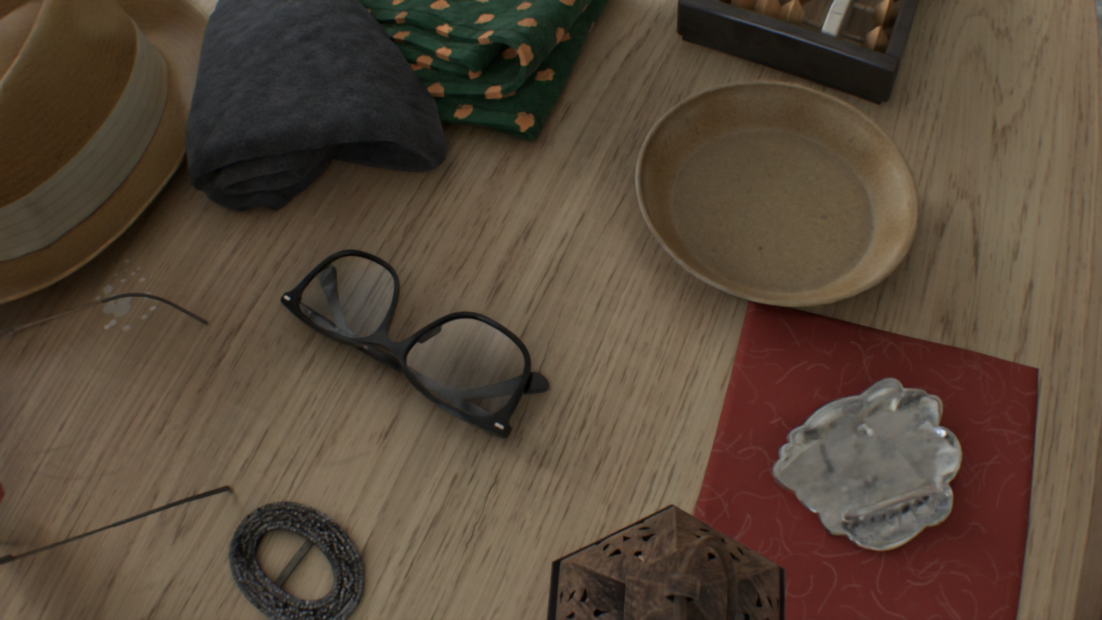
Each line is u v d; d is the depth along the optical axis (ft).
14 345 1.393
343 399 1.298
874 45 1.539
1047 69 1.611
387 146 1.555
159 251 1.485
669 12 1.741
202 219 1.519
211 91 1.501
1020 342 1.267
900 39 1.518
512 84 1.513
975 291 1.326
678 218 1.426
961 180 1.455
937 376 1.244
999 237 1.381
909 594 1.068
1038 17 1.709
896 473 1.159
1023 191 1.434
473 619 1.102
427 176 1.531
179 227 1.513
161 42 1.829
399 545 1.166
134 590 1.134
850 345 1.290
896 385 1.215
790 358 1.286
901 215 1.354
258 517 1.193
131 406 1.310
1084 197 1.419
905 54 1.644
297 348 1.353
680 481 1.193
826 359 1.280
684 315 1.341
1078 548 1.069
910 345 1.280
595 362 1.307
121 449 1.267
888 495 1.142
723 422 1.237
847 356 1.280
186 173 1.588
